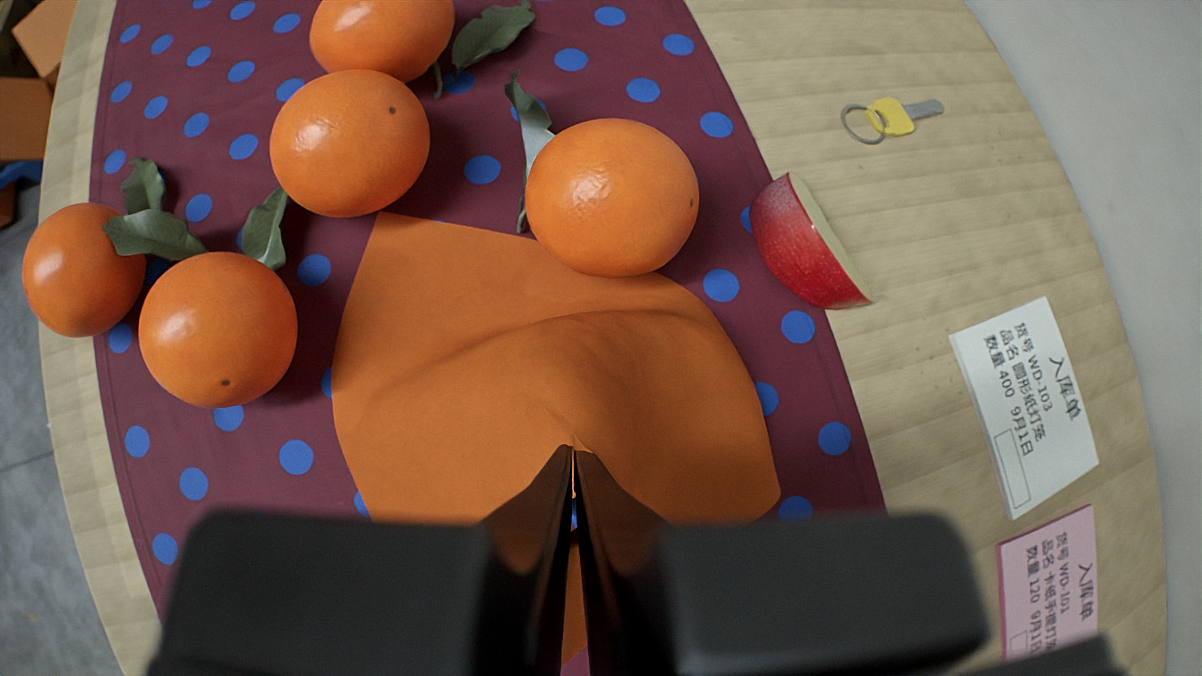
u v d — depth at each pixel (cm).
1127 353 27.9
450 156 25.2
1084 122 26.4
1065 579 25.4
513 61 26.1
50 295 17.5
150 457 22.3
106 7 24.6
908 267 26.8
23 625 91.0
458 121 25.4
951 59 29.0
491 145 25.4
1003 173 28.3
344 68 21.5
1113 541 26.4
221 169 24.2
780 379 25.4
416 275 24.4
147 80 24.3
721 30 27.5
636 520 9.2
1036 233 28.0
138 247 19.4
